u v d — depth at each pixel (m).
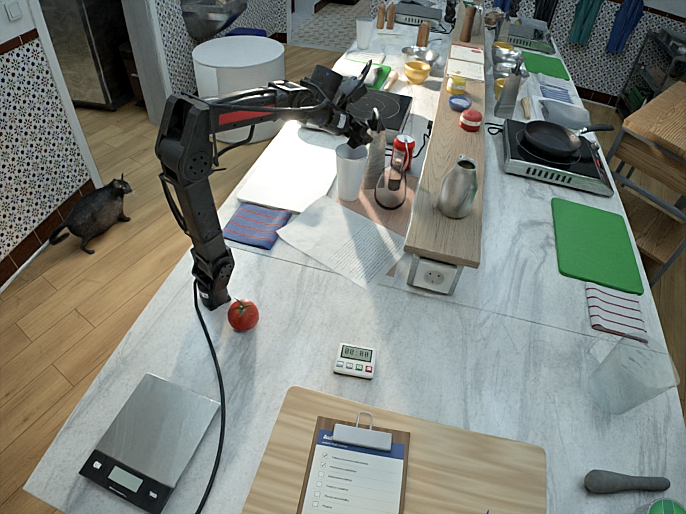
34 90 1.883
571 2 3.466
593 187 1.246
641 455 0.685
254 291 0.928
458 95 1.340
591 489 0.628
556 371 0.815
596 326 0.892
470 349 0.847
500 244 1.077
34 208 2.082
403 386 0.783
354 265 0.996
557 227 1.122
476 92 1.442
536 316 0.914
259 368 0.795
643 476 0.639
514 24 2.462
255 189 1.170
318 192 1.173
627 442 0.705
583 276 0.993
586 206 1.202
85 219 2.072
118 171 2.737
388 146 1.391
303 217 1.101
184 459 0.648
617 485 0.618
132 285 2.050
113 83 3.205
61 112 2.096
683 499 0.621
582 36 3.558
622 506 0.621
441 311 0.914
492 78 1.906
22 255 2.067
